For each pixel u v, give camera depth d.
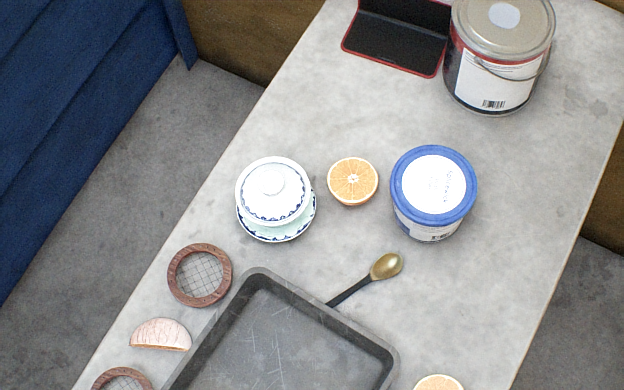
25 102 1.682
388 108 1.151
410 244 1.059
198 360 0.983
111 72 1.977
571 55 1.171
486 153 1.109
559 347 1.823
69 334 1.923
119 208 2.064
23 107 1.683
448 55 1.093
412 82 1.167
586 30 1.189
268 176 1.017
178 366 0.958
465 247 1.051
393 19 1.212
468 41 1.011
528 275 1.027
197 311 1.039
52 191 1.965
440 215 0.976
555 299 1.875
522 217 1.063
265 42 1.968
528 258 1.037
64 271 1.998
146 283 1.060
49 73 1.717
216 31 2.055
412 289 1.031
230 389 0.987
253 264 1.062
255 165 1.051
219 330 0.998
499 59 0.996
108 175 2.109
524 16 1.021
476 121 1.132
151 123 2.169
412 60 1.181
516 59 0.991
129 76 2.069
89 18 1.764
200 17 2.033
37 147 1.818
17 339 1.925
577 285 1.886
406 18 1.199
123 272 1.986
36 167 1.850
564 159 1.096
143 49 2.072
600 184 1.692
